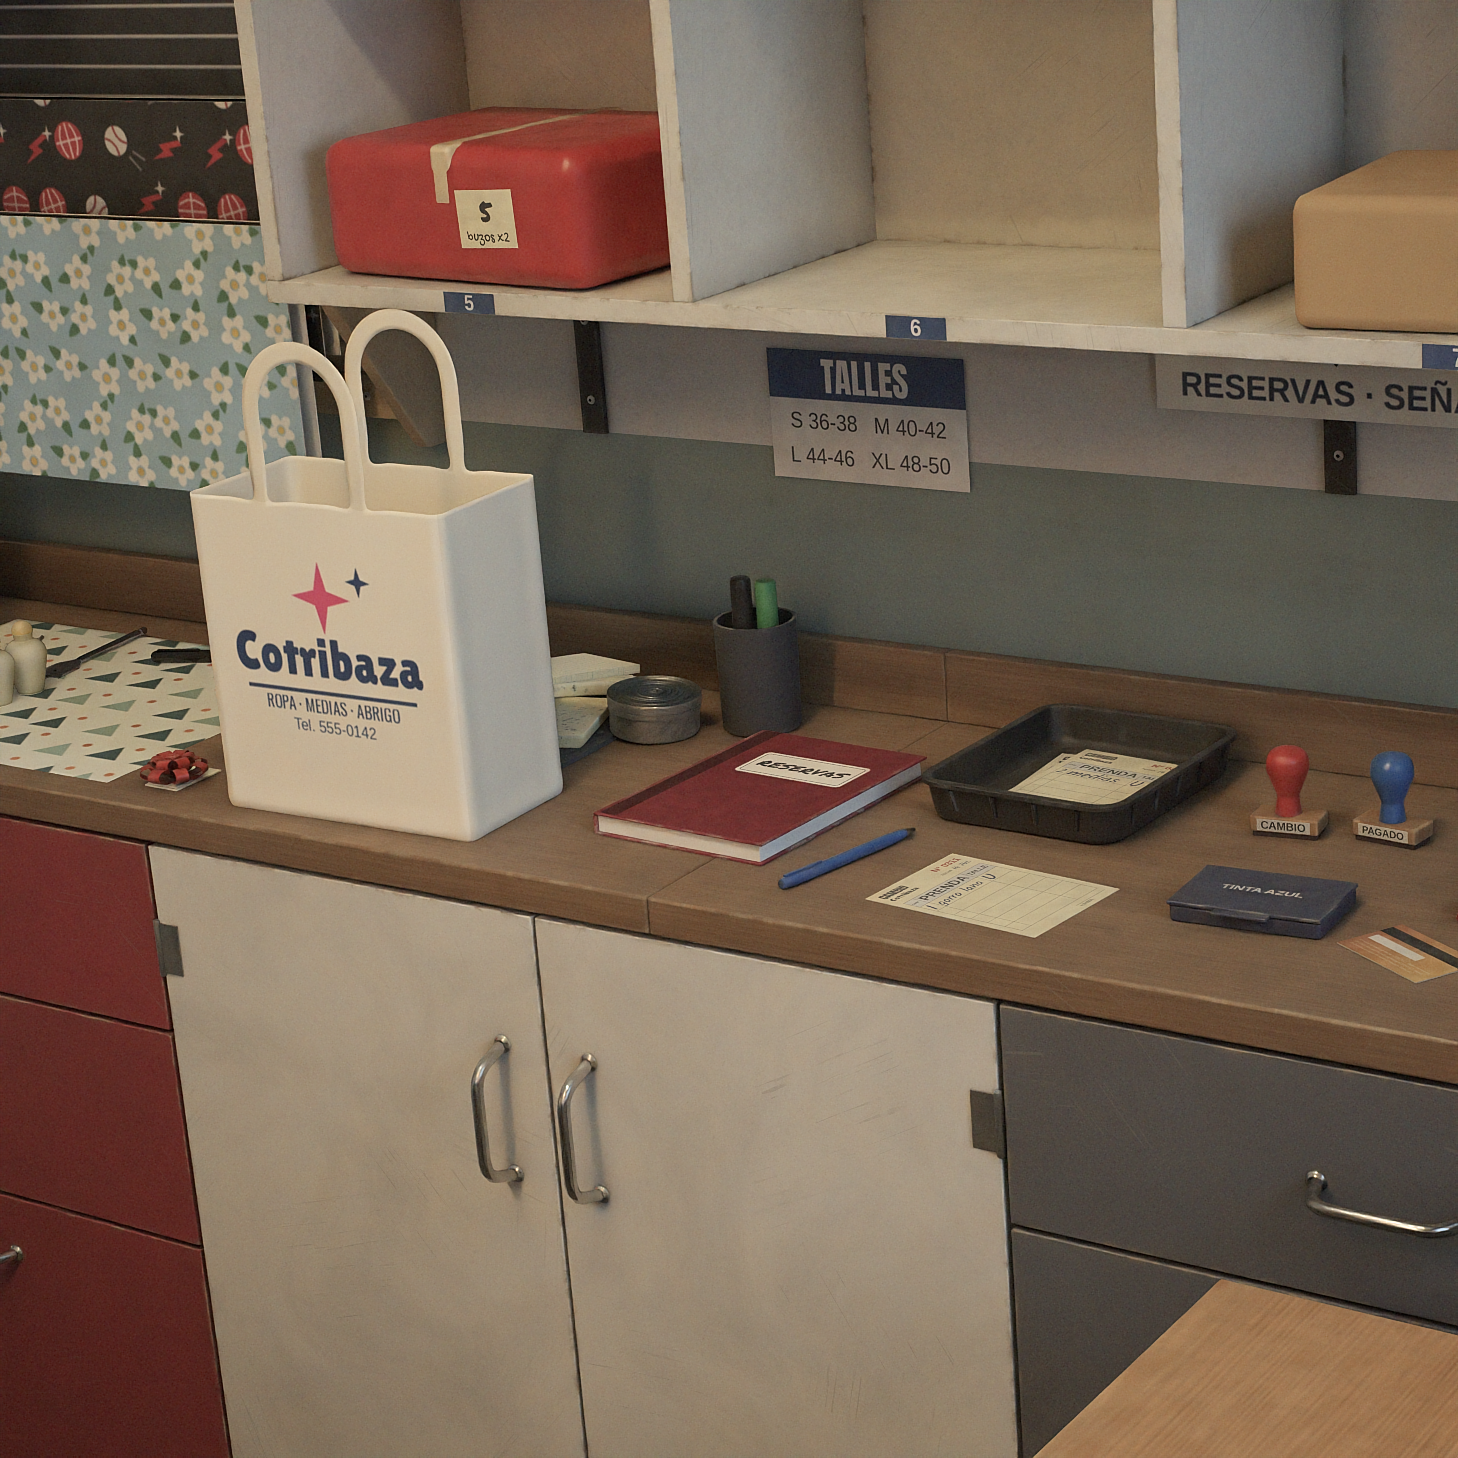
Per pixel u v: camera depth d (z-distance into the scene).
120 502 3.200
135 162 2.915
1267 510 2.487
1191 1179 2.163
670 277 2.511
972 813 2.443
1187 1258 2.184
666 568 2.836
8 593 3.307
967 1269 2.295
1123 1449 1.809
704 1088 2.385
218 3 2.856
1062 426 2.568
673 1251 2.453
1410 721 2.452
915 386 2.631
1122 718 2.572
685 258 2.394
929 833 2.443
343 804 2.559
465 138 2.538
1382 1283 2.102
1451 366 2.077
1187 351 2.181
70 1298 2.891
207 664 3.019
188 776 2.669
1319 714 2.494
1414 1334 1.907
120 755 2.775
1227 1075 2.122
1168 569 2.552
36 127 2.972
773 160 2.469
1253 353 2.154
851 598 2.734
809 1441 2.432
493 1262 2.568
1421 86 2.308
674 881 2.389
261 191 2.611
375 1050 2.572
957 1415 2.341
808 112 2.501
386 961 2.535
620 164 2.471
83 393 2.983
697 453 2.780
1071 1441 1.821
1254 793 2.473
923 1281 2.322
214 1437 2.834
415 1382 2.663
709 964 2.347
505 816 2.531
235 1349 2.782
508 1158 2.523
